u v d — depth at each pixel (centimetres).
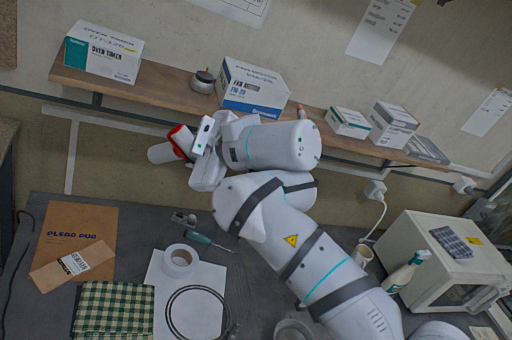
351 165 144.9
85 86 77.2
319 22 101.9
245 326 108.9
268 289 123.4
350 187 153.9
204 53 100.0
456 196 178.6
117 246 112.0
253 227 57.1
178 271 108.8
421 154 122.5
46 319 88.2
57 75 74.3
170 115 110.3
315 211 159.2
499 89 136.0
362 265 145.0
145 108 106.7
